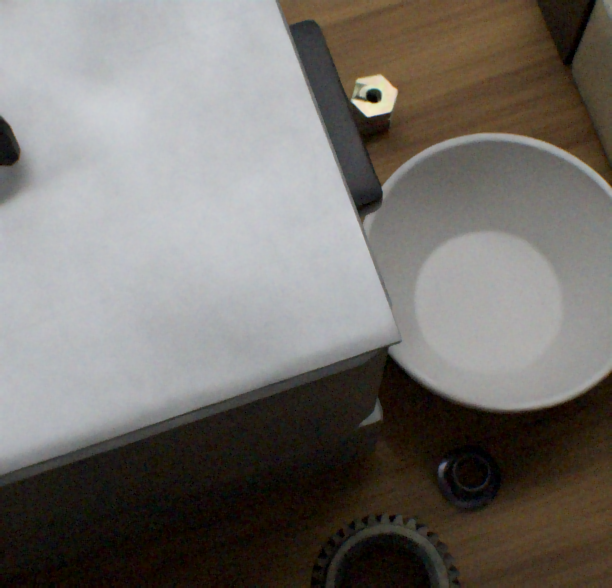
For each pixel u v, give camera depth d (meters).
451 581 0.777
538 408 0.755
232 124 0.621
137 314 0.599
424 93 0.872
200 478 0.704
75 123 0.620
